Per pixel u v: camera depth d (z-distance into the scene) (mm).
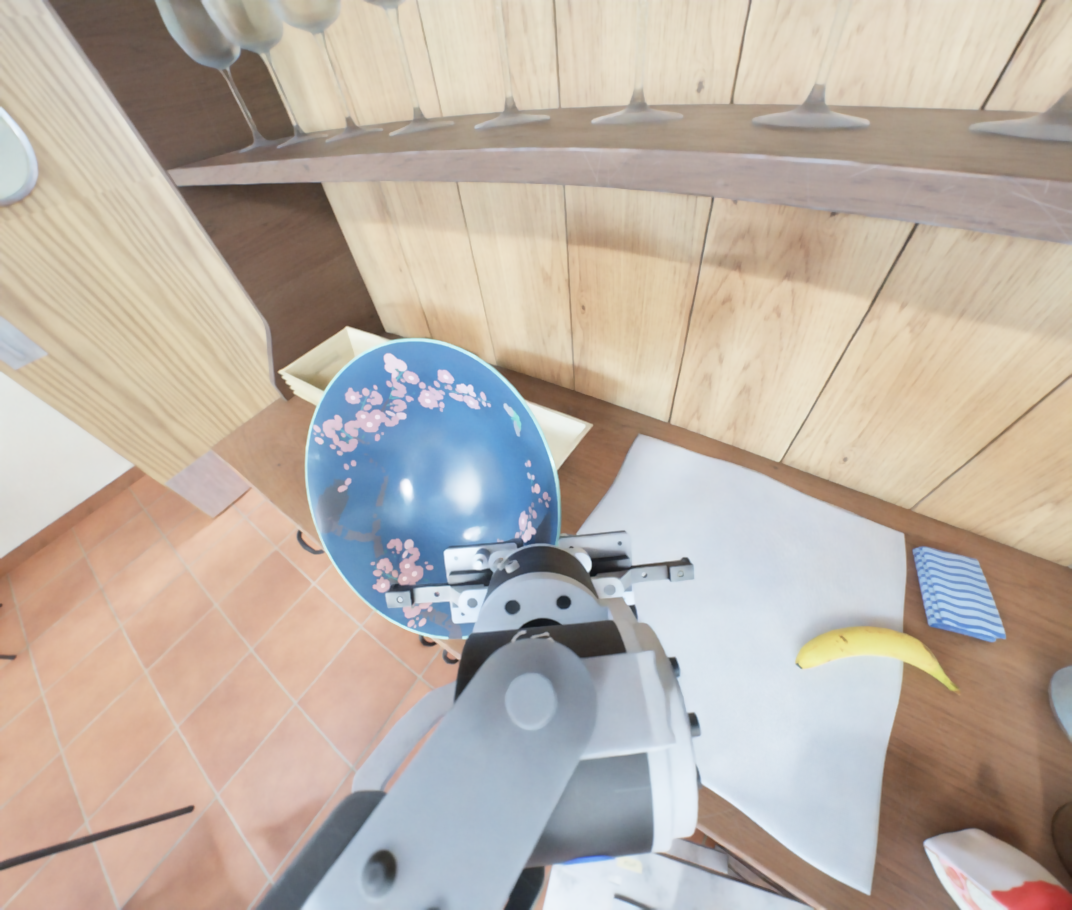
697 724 82
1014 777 309
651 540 517
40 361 1101
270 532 1700
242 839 978
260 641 1365
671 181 198
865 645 378
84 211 1061
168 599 1510
